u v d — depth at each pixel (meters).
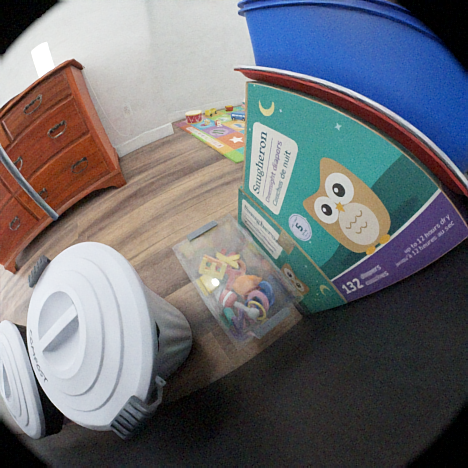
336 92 0.120
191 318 0.525
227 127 1.233
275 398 0.152
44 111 0.301
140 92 0.824
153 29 0.553
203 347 0.474
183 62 0.958
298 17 0.077
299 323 0.468
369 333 0.137
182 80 1.110
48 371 0.101
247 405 0.170
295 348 0.291
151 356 0.155
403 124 0.083
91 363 0.126
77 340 0.148
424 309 0.077
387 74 0.068
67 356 0.131
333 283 0.301
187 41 0.786
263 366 0.311
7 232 0.439
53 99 0.295
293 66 0.160
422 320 0.071
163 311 0.307
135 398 0.114
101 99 0.688
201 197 0.808
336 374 0.120
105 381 0.120
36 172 0.457
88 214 0.802
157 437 0.139
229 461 0.061
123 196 0.853
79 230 0.743
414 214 0.111
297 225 0.324
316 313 0.423
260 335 0.342
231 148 1.034
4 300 0.455
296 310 0.524
